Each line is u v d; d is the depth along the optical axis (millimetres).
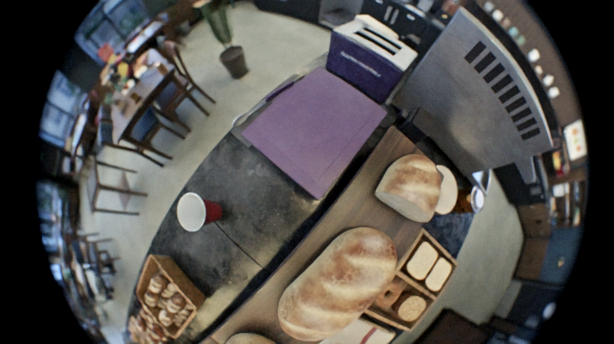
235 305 363
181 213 314
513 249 1269
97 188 542
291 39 1754
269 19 1899
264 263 401
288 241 418
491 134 262
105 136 556
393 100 482
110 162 1252
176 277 317
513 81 116
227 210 425
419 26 984
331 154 352
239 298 370
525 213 1177
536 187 751
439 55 240
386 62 352
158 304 287
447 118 366
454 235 438
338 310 175
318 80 394
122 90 693
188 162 1341
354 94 392
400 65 338
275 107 372
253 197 437
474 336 432
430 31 946
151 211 1203
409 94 412
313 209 439
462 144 380
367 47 351
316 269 219
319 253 277
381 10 1088
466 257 1260
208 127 1425
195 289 348
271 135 355
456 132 372
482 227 1345
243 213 426
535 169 707
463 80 238
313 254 276
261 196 439
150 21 1002
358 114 377
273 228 423
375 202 300
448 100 319
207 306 350
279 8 1758
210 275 379
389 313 367
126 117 632
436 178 228
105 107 614
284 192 445
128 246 1059
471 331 513
